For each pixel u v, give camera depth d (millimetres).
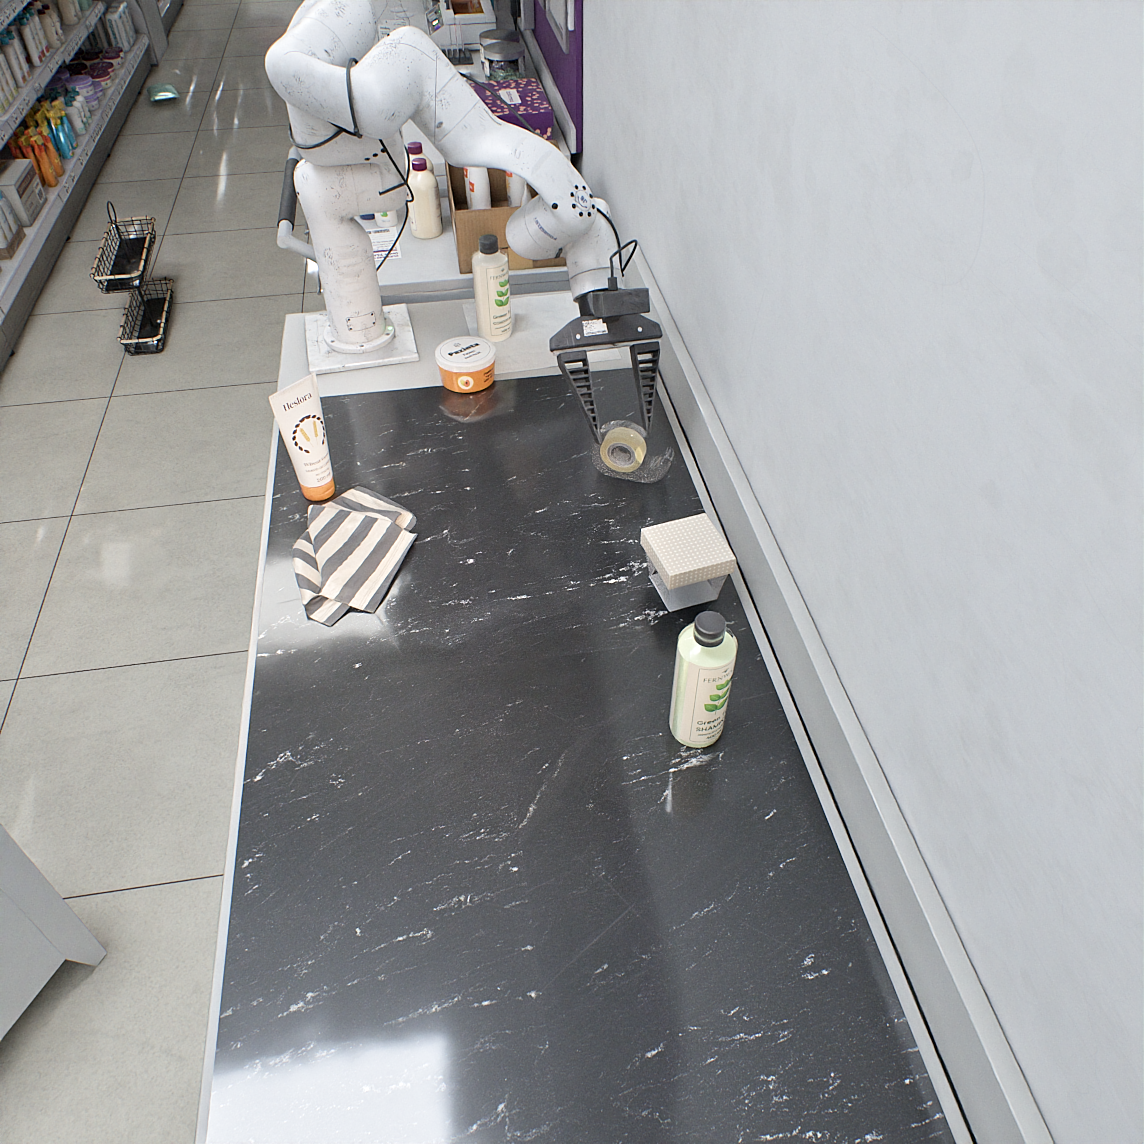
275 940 907
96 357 3278
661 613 1210
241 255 3820
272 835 987
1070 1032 674
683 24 1322
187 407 3062
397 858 967
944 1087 816
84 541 2607
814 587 1073
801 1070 823
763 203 1092
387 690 1122
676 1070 823
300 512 1352
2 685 2248
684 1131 789
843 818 1067
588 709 1101
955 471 740
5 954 1545
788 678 1127
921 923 841
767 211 1082
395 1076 821
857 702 988
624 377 1597
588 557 1284
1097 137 543
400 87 1140
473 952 898
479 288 1615
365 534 1294
